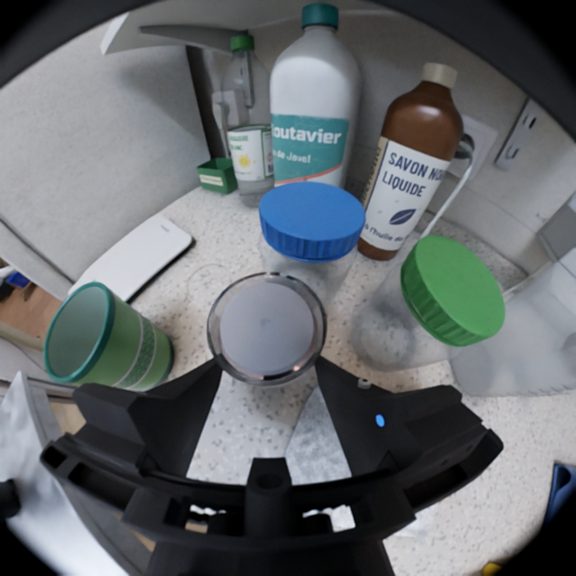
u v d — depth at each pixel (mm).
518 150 95
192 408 68
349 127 153
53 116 108
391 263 253
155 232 294
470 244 231
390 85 160
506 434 88
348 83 111
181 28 110
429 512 55
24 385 132
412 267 99
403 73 135
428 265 92
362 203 221
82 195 221
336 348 187
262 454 129
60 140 140
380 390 64
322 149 168
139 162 286
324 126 147
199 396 75
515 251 177
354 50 142
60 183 175
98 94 144
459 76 93
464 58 71
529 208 126
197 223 328
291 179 216
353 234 110
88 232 263
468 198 199
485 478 69
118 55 121
